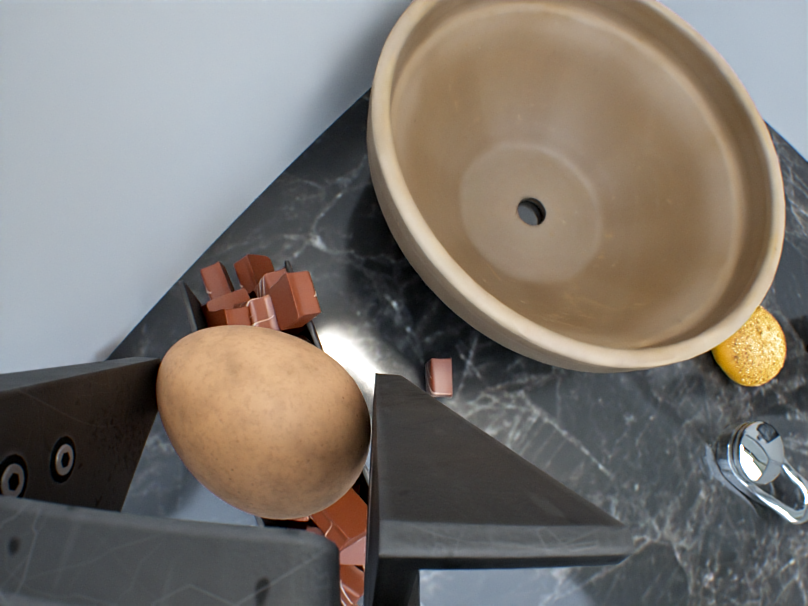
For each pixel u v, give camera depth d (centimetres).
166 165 25.5
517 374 39.1
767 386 43.0
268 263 36.6
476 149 41.2
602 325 34.0
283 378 11.3
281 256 38.0
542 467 37.7
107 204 23.4
